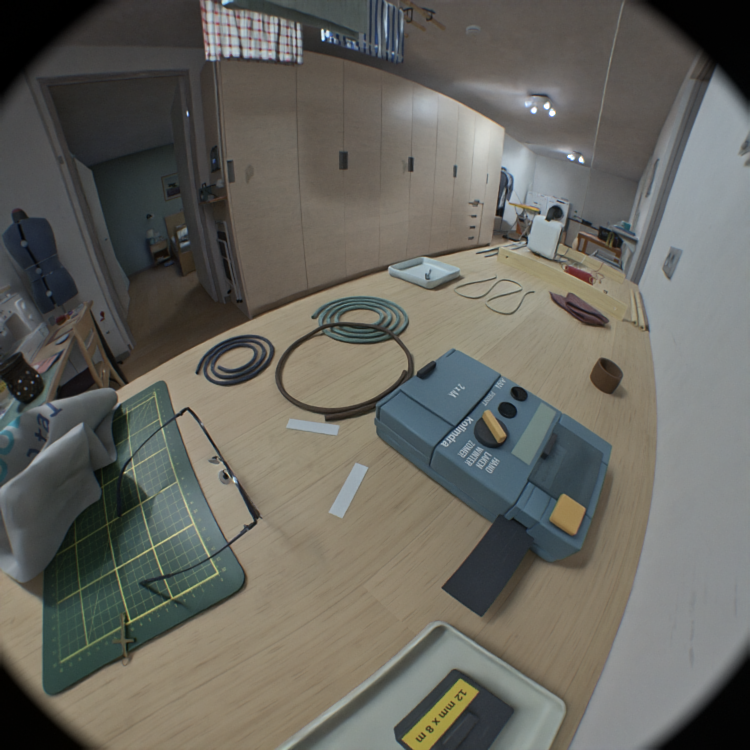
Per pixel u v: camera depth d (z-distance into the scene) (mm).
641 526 157
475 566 146
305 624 133
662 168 849
